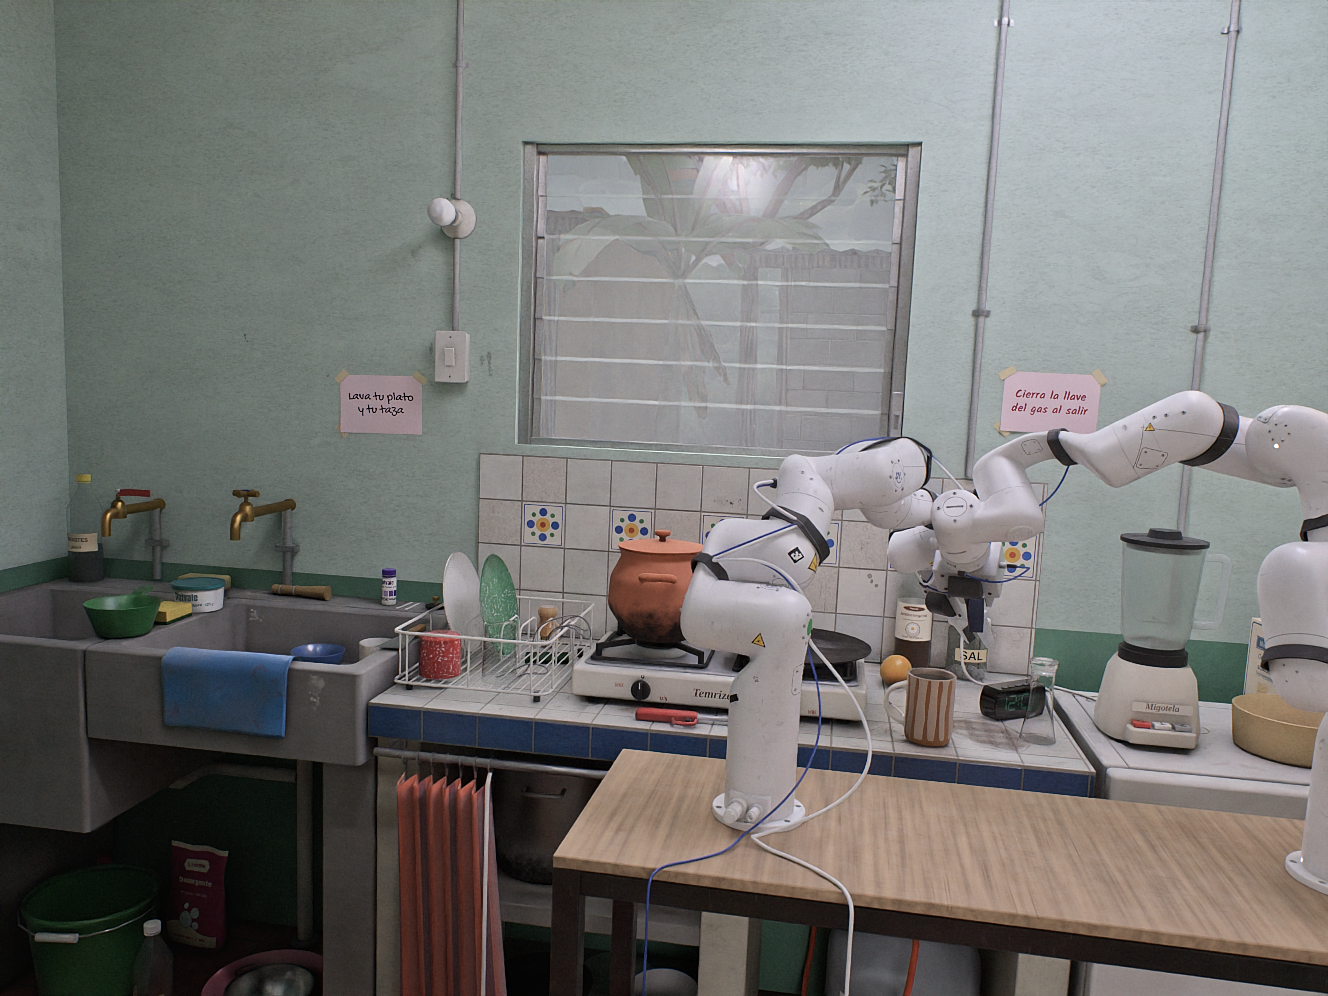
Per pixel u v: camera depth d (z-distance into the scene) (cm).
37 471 255.5
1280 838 138.5
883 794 148.1
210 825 271.0
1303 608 119.6
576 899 125.0
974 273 223.2
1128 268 218.0
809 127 225.4
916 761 177.4
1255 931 113.5
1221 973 112.2
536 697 197.1
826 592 235.9
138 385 259.7
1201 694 225.4
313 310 249.6
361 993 205.6
